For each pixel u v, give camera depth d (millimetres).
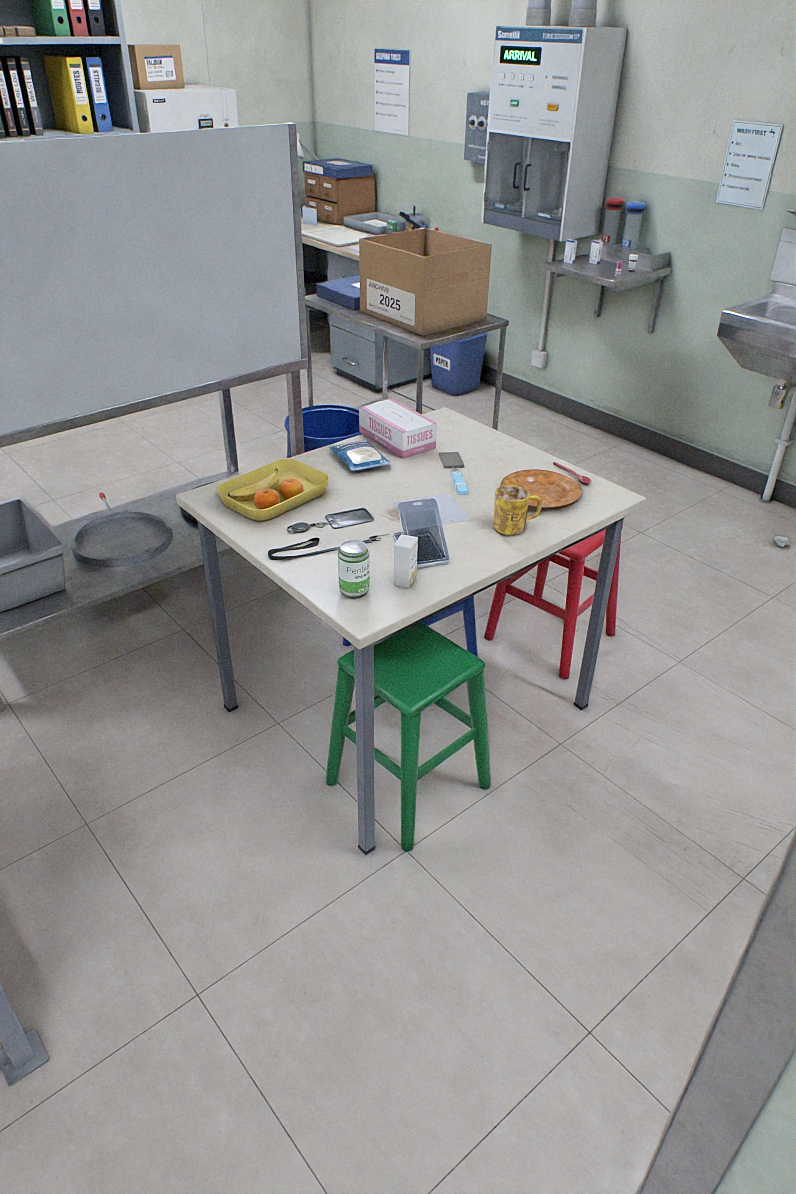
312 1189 1507
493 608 2771
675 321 3768
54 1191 1500
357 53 4701
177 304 2291
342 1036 1734
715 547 3368
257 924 1945
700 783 2323
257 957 1877
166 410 4461
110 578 2658
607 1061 1699
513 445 2407
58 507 3572
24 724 2482
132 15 4299
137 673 2680
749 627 2925
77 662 2722
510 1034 1742
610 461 4013
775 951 648
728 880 2061
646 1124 1603
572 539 2004
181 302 2296
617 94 3584
